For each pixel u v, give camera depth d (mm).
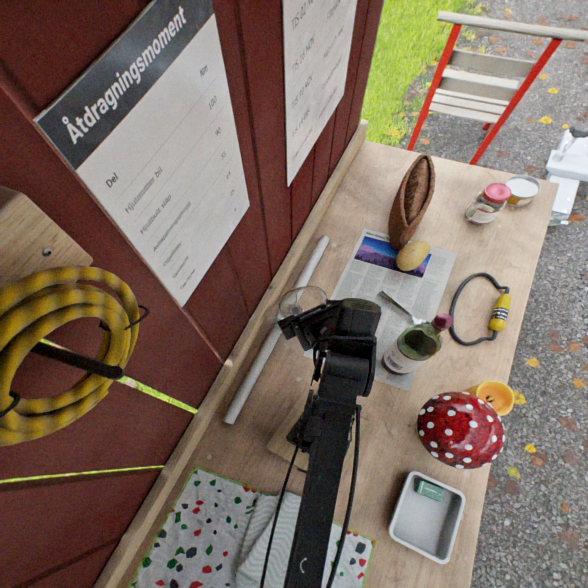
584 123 2361
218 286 612
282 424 821
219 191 477
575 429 1608
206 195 451
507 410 776
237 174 506
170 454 749
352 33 747
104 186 300
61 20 234
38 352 221
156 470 725
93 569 638
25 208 231
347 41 725
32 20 221
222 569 728
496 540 1439
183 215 421
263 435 827
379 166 1169
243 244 640
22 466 359
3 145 228
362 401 860
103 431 465
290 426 820
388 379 882
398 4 2817
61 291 225
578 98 2449
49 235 252
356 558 736
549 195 1119
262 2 420
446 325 620
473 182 1142
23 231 235
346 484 788
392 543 747
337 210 1097
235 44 400
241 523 755
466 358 907
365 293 980
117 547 685
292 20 490
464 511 772
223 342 763
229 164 474
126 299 291
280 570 709
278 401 859
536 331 1792
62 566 539
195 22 330
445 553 719
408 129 2311
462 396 705
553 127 2352
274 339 900
